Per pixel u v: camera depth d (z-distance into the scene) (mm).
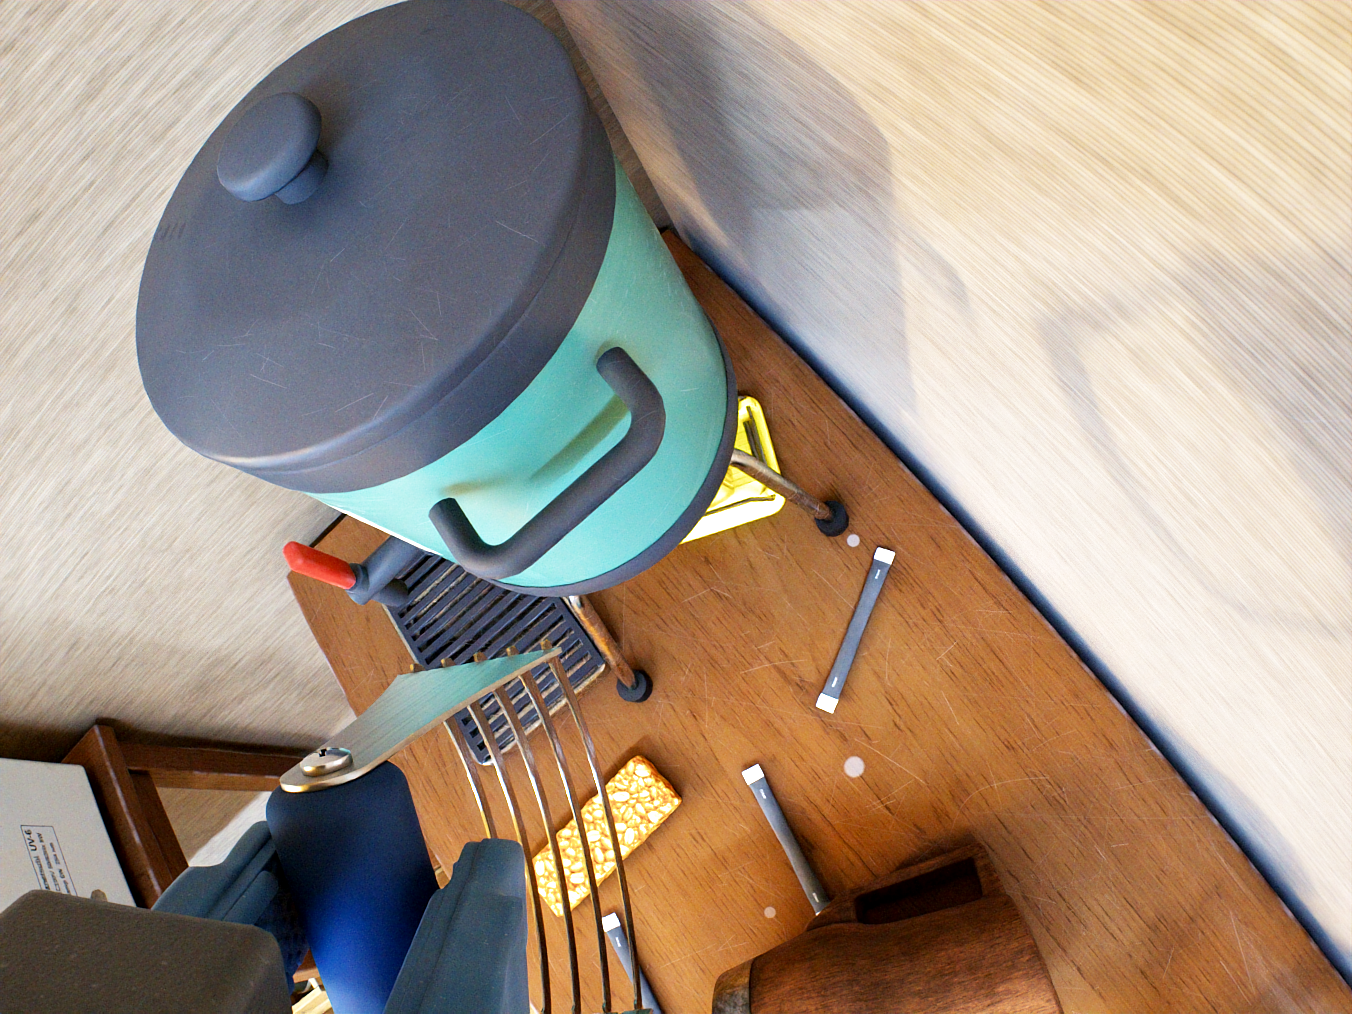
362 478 286
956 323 351
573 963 257
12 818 552
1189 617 338
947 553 564
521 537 292
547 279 266
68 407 476
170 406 285
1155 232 187
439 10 301
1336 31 103
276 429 264
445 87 274
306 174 269
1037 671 527
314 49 318
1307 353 165
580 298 287
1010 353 323
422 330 255
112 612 629
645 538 439
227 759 853
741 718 573
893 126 267
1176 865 468
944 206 280
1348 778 280
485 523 354
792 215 434
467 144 264
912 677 549
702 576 608
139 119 382
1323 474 187
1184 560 305
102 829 633
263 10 383
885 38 227
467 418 279
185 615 694
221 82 398
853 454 600
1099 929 471
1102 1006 456
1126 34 146
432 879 153
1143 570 352
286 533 709
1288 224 144
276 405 264
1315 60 111
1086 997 461
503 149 263
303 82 301
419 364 254
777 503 601
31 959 61
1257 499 226
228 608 728
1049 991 373
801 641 576
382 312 257
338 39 313
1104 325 243
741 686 579
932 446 534
